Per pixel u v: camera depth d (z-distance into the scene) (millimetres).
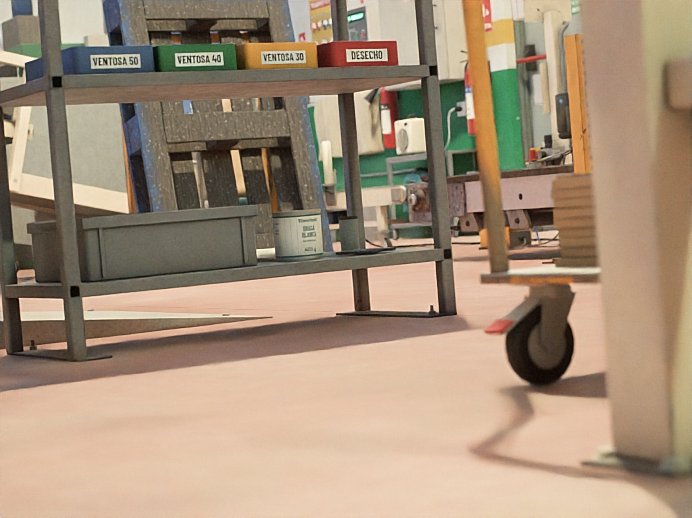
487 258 6292
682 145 1346
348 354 2658
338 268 3231
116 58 3031
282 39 7008
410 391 2067
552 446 1529
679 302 1342
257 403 2070
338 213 8657
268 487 1428
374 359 2536
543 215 5895
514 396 1931
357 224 3539
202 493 1424
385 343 2812
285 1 7058
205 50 3126
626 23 1342
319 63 3313
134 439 1818
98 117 8969
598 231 1395
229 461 1598
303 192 6895
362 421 1816
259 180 6967
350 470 1484
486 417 1767
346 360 2556
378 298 4185
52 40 2931
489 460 1478
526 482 1350
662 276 1334
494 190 2047
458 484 1366
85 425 1984
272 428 1818
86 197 8011
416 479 1408
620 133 1360
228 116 6796
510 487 1333
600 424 1646
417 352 2595
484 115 2041
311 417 1887
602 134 1380
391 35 10481
